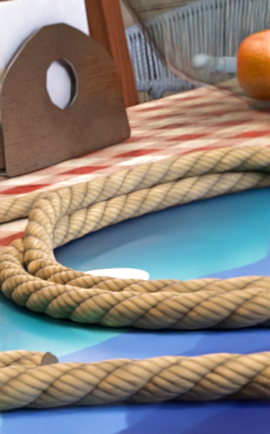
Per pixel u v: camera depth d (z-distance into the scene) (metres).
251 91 0.831
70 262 0.449
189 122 0.831
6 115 0.697
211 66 2.223
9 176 0.701
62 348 0.341
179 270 0.409
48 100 0.726
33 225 0.443
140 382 0.280
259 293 0.326
